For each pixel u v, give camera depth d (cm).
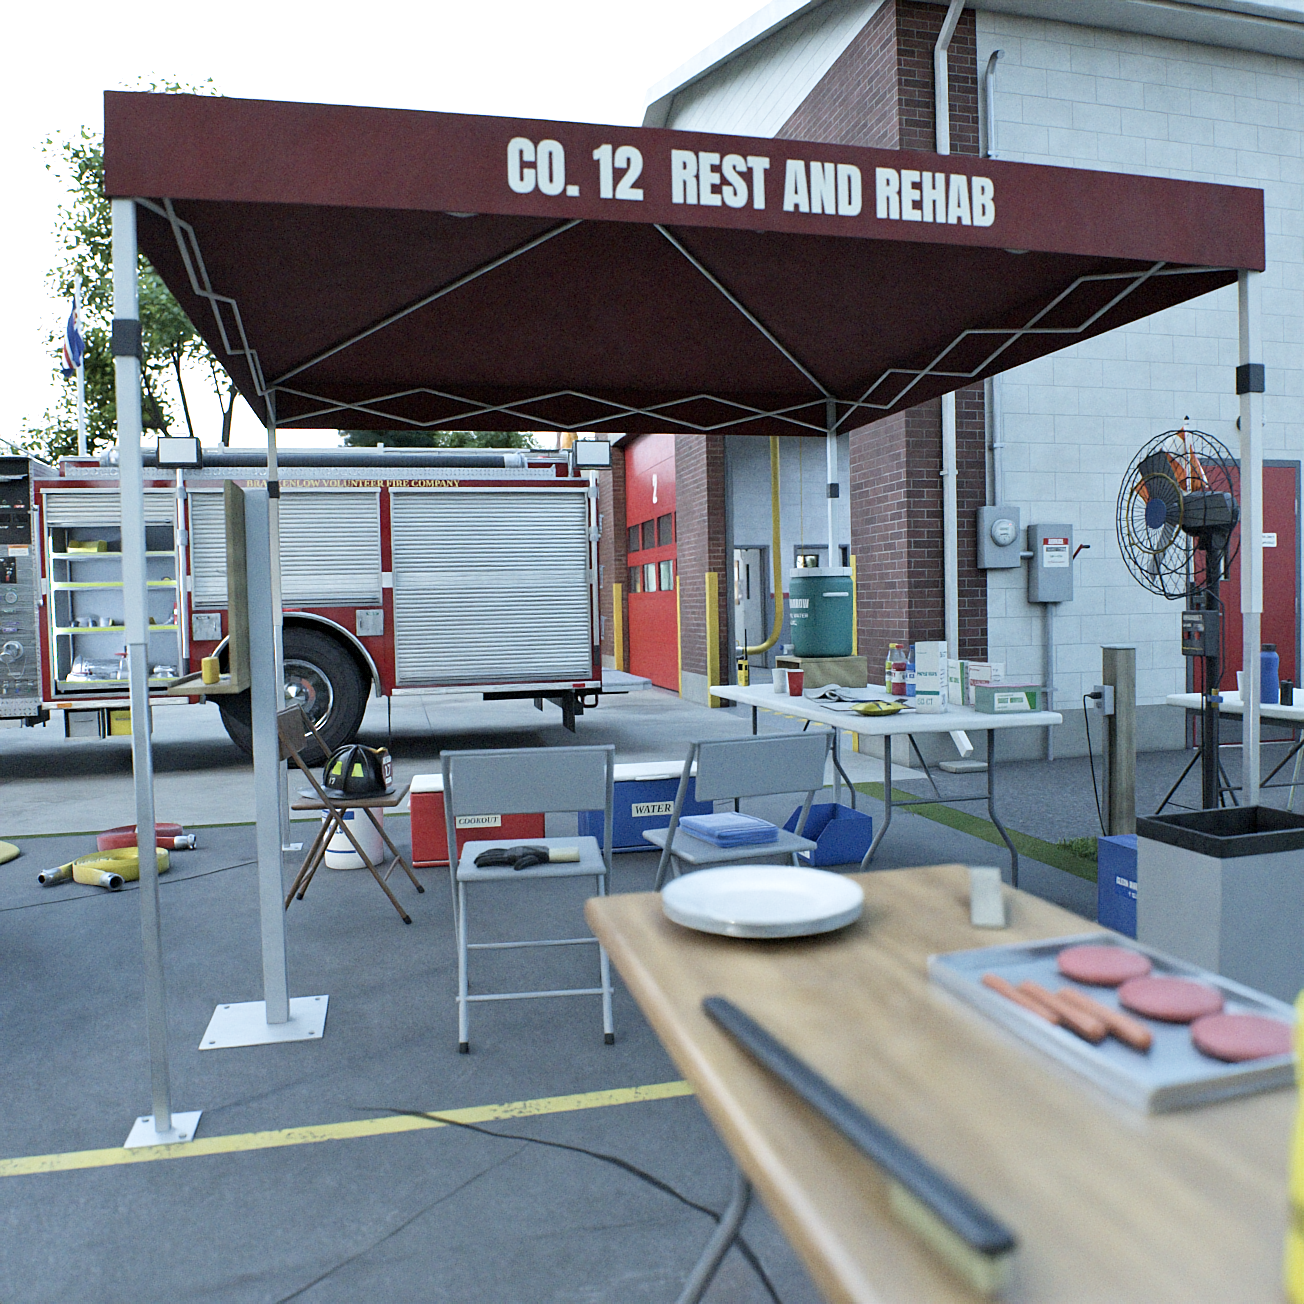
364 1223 195.6
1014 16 716.0
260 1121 236.3
